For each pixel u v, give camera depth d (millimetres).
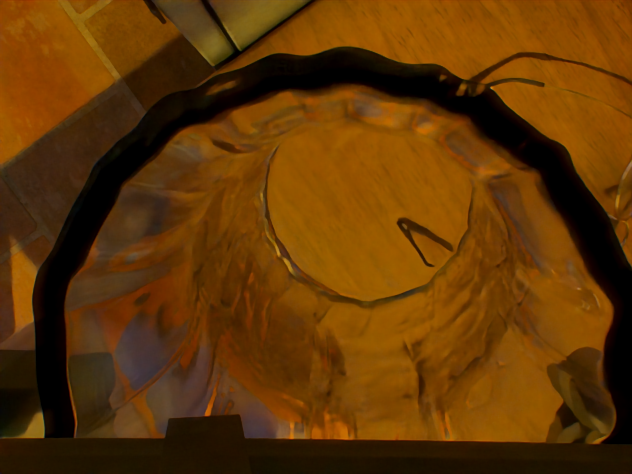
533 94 547
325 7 545
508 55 546
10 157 1446
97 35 1438
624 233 551
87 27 1437
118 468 63
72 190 1449
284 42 546
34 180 1448
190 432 67
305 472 63
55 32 1437
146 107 1443
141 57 1439
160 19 398
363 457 65
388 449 67
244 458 59
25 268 1454
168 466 57
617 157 549
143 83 1441
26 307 1457
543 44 546
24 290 1456
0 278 1455
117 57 1439
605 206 551
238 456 59
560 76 547
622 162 549
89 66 1440
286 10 533
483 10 545
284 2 511
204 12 437
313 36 546
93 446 68
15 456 65
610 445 70
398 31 546
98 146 1446
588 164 549
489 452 67
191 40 470
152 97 1442
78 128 1444
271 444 68
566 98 548
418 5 545
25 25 1437
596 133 549
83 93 1442
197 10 425
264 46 546
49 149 1446
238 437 65
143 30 1437
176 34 1438
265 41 546
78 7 1436
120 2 1435
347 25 545
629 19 545
